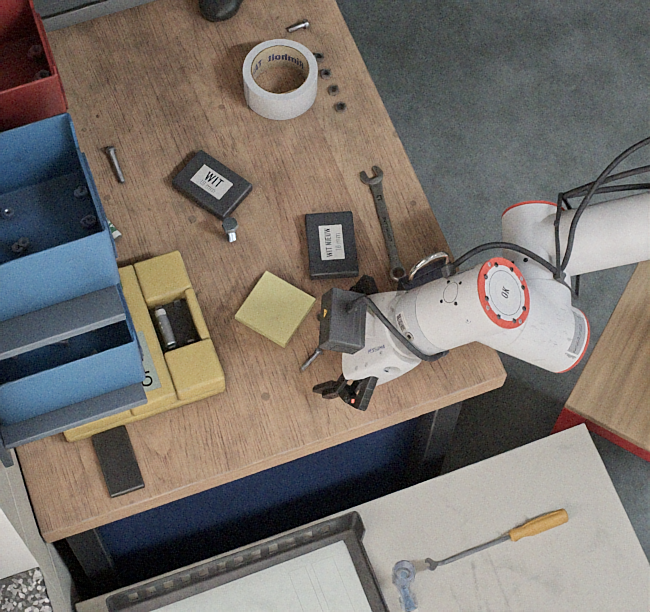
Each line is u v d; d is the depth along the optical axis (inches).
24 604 57.95
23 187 50.34
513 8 122.18
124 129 74.00
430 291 59.76
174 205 72.00
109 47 76.36
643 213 59.57
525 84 118.57
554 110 117.46
